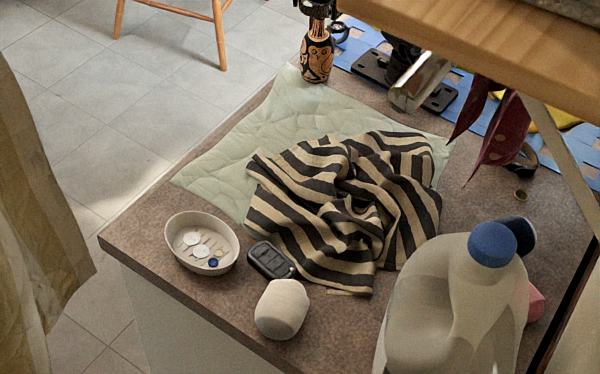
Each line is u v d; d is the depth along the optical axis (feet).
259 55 8.671
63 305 1.969
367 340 2.896
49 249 1.807
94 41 8.677
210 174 3.446
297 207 3.204
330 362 2.822
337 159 3.294
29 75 8.198
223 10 8.140
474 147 3.678
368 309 2.994
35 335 1.697
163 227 3.222
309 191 3.258
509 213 3.392
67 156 7.389
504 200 3.445
